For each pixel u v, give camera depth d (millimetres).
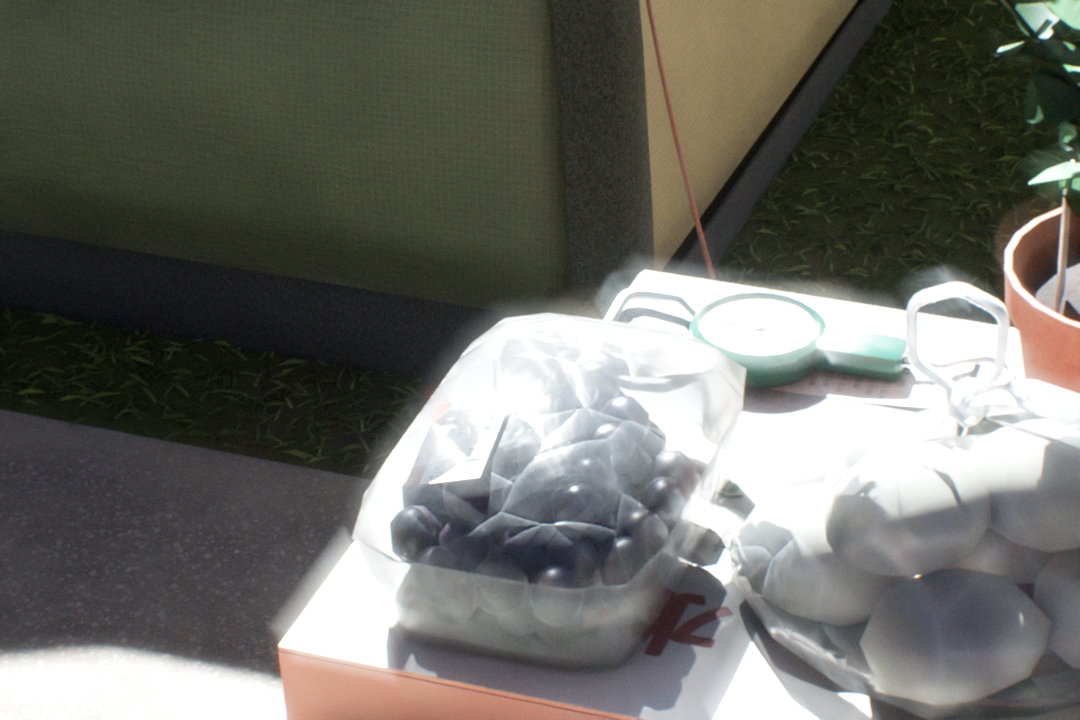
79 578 2098
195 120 2254
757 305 1516
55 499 2192
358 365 2342
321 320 2332
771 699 1110
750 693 1114
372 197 2235
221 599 2068
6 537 2149
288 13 2189
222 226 2306
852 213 2541
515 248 2215
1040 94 1275
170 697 1969
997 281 2434
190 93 2244
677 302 1534
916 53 2840
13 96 2311
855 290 2427
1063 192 1287
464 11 2144
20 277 2433
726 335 1489
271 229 2288
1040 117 1266
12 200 2377
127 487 2203
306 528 2144
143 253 2368
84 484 2209
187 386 2332
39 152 2333
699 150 2356
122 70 2258
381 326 2312
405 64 2172
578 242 2174
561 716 1117
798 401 1467
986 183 2588
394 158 2209
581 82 2119
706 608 1164
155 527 2153
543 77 2144
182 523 2157
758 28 2480
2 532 2155
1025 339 1340
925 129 2684
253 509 2170
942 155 2644
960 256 2474
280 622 2041
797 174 2621
